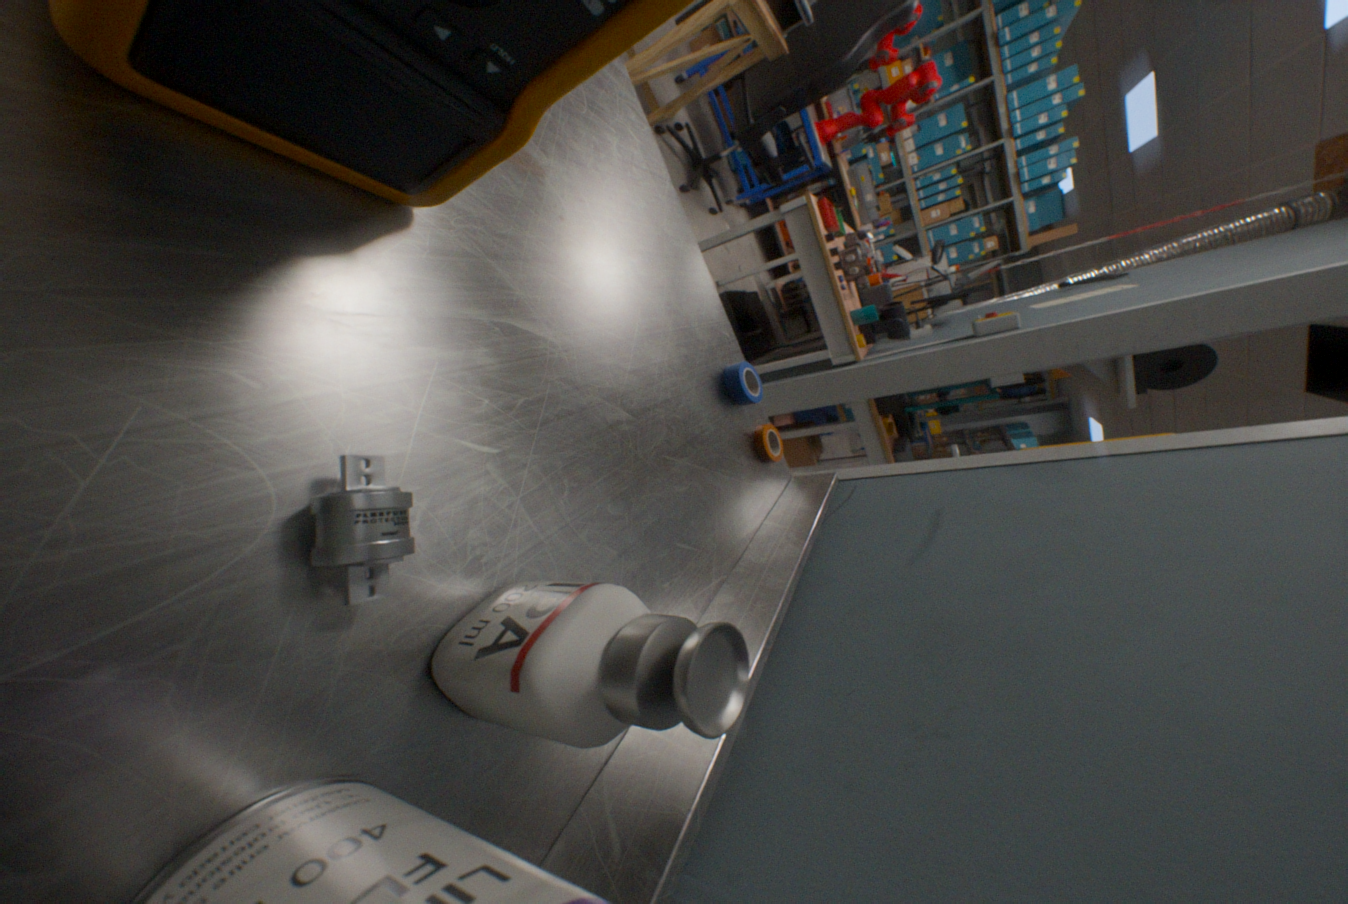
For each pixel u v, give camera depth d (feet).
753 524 1.544
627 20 0.458
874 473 1.880
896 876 0.571
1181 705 0.676
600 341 1.042
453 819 0.576
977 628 0.928
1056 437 30.185
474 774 0.609
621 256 1.195
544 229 0.961
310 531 0.515
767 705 0.884
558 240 0.992
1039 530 1.197
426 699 0.579
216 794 0.416
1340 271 3.404
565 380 0.918
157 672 0.402
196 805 0.405
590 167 1.160
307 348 0.550
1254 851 0.506
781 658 0.997
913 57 23.722
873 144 12.240
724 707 0.519
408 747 0.551
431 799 0.560
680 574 1.116
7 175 0.390
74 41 0.407
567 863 0.649
